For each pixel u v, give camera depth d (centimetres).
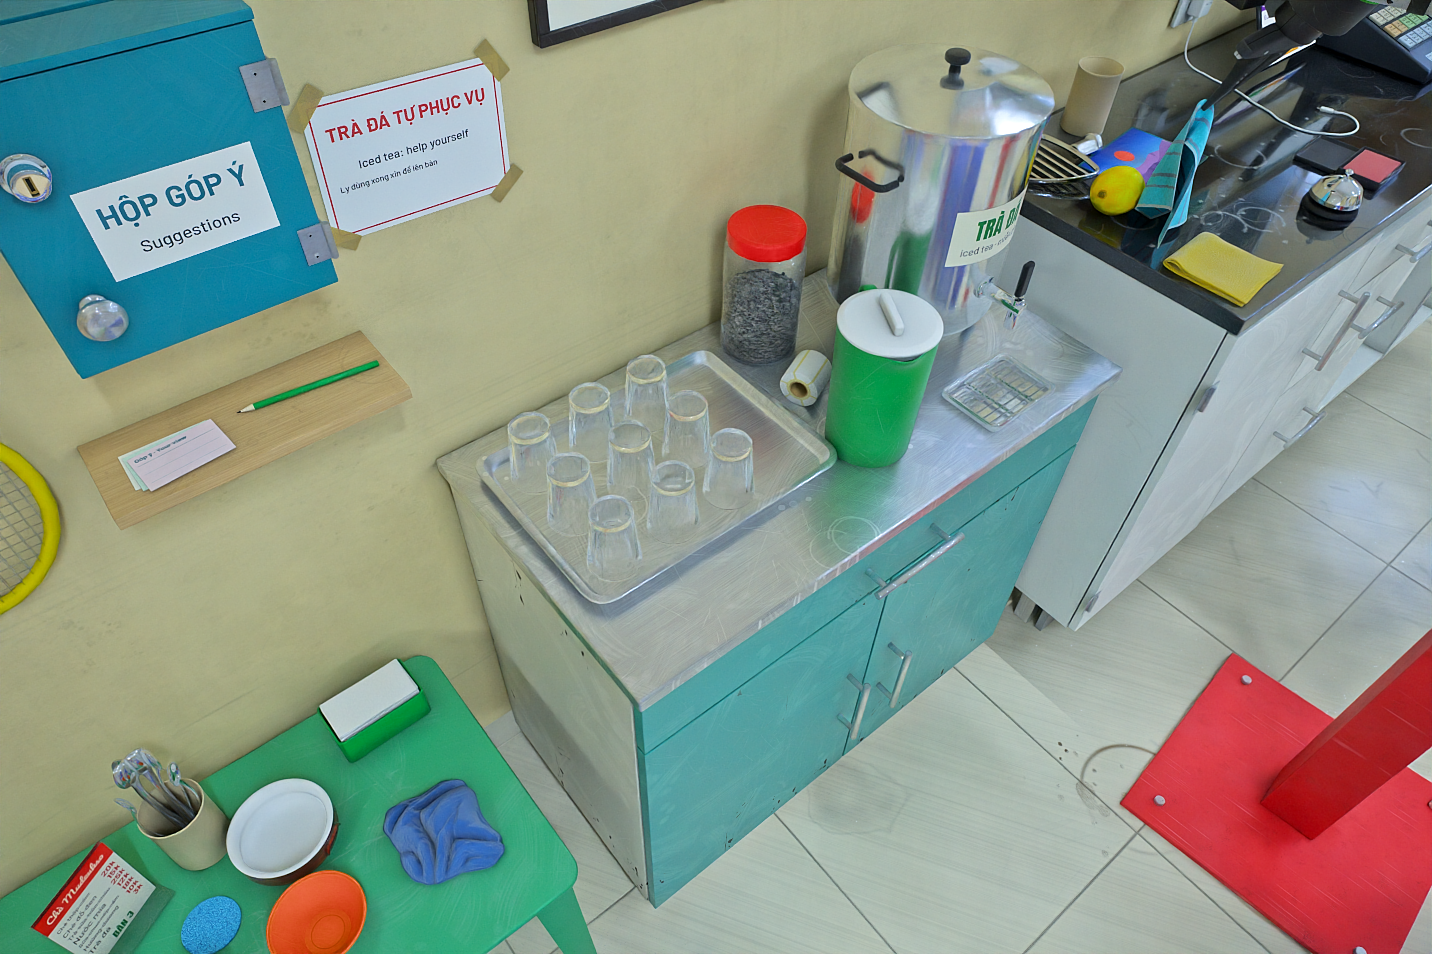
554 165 110.5
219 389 99.8
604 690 116.2
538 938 161.3
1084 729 190.2
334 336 105.2
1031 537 170.9
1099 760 185.8
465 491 122.4
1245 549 222.3
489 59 97.1
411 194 100.6
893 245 123.4
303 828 126.1
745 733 135.1
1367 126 173.9
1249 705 193.4
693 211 130.0
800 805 178.1
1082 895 168.5
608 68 107.3
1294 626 208.1
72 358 74.7
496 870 123.8
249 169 74.7
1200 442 162.7
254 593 120.2
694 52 113.8
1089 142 160.6
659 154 119.9
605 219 120.6
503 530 118.2
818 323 147.3
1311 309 156.2
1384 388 261.8
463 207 106.0
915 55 121.2
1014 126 111.8
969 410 133.2
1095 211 152.3
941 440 130.8
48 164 65.8
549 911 127.6
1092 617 208.4
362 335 106.2
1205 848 173.4
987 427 131.9
